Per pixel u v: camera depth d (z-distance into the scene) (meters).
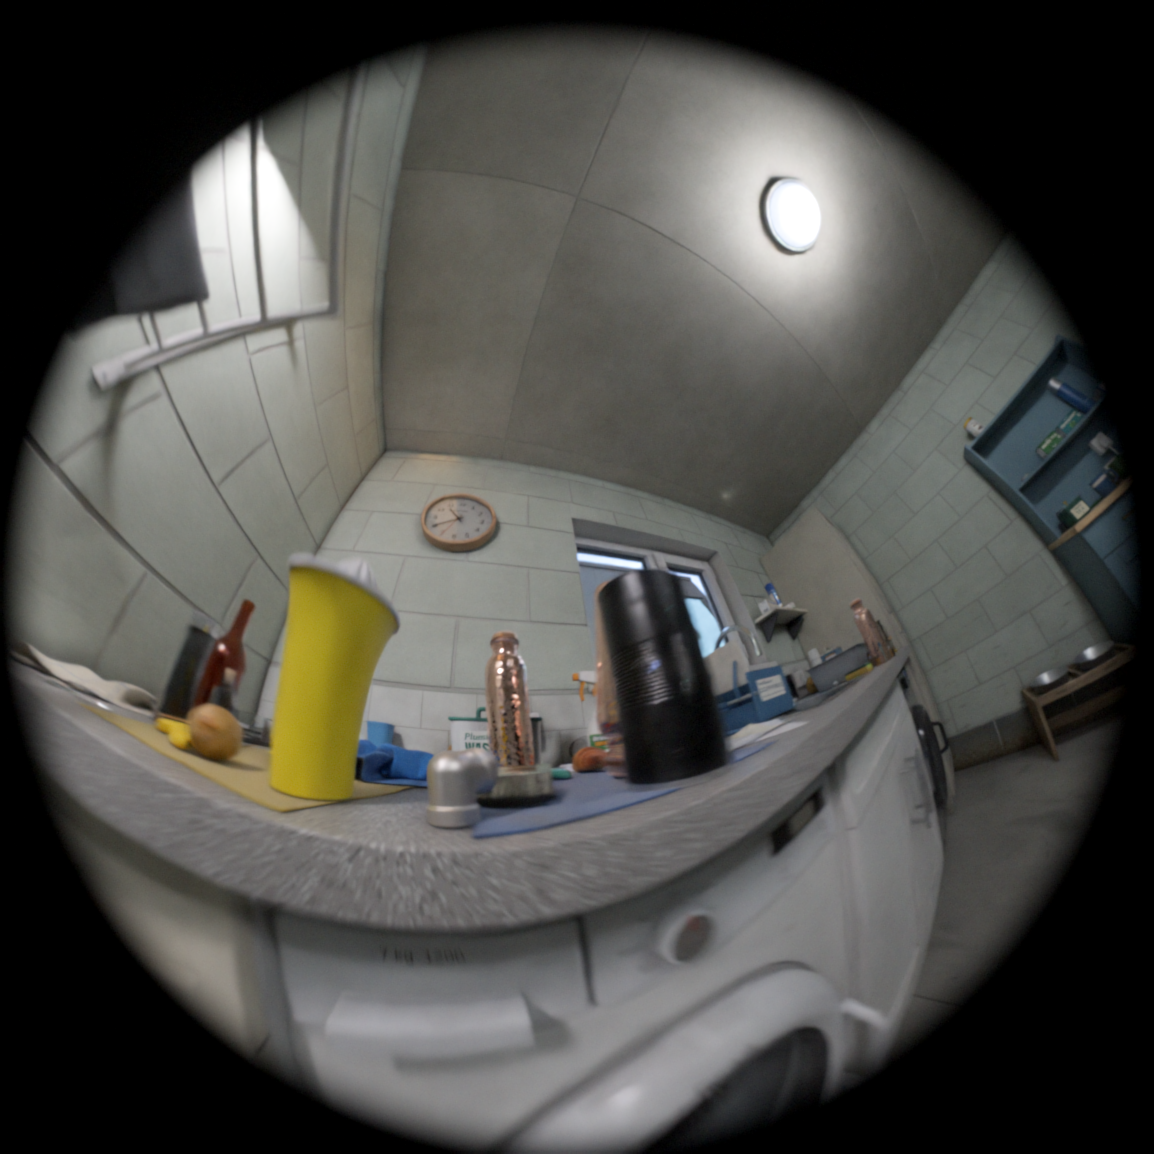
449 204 0.277
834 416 1.048
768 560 1.644
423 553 0.858
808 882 0.124
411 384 0.887
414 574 0.802
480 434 1.197
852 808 0.164
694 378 1.007
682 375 0.999
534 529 1.099
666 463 1.463
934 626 0.699
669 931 0.086
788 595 1.467
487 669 0.428
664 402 1.132
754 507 1.795
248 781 0.067
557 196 0.313
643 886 0.079
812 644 1.253
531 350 0.876
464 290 0.595
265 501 0.398
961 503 0.502
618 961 0.076
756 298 0.600
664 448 1.374
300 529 0.580
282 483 0.449
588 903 0.070
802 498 1.703
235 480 0.280
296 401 0.392
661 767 0.168
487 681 0.416
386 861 0.058
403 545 0.847
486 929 0.080
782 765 0.139
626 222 0.404
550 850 0.083
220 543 0.271
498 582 0.896
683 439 1.322
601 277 0.613
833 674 0.705
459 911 0.055
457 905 0.056
